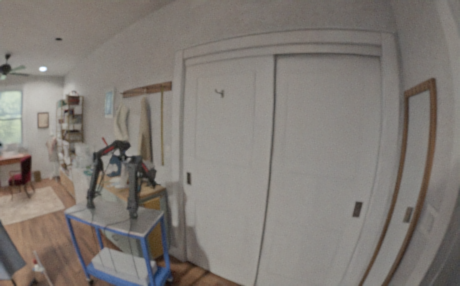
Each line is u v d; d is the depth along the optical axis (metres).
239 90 1.358
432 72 0.431
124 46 2.053
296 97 1.200
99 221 1.086
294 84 1.195
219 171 1.516
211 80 1.468
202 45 1.436
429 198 0.446
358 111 1.004
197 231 1.718
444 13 0.212
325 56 1.062
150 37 1.776
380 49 0.821
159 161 1.838
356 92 0.995
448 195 0.305
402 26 0.630
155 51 1.744
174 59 1.617
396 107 0.808
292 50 1.115
